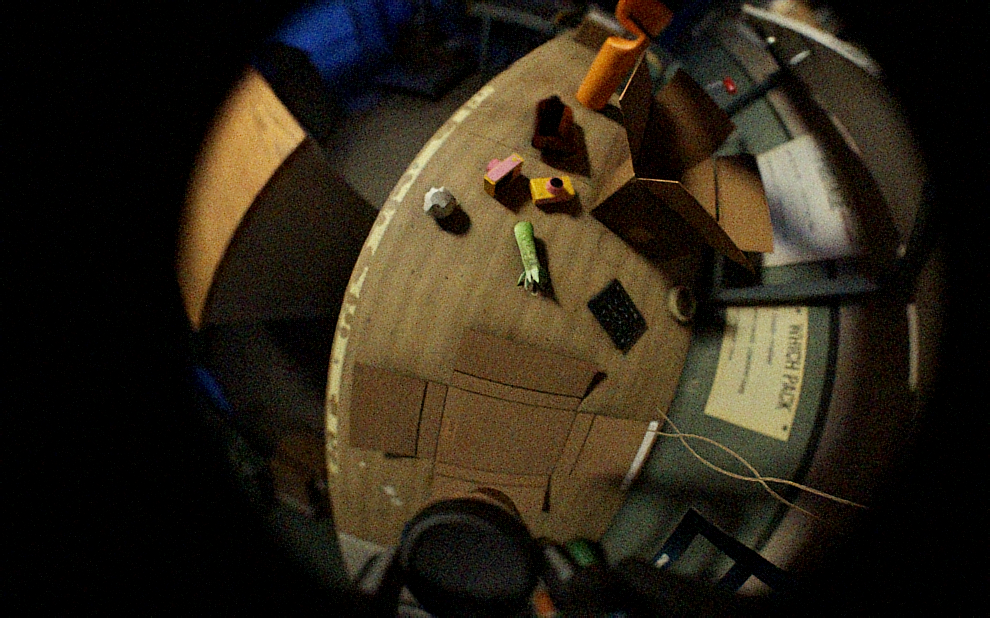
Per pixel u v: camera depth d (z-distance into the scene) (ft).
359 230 1.887
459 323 0.988
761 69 1.052
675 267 1.576
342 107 2.399
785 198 1.008
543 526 0.979
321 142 2.273
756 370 0.974
